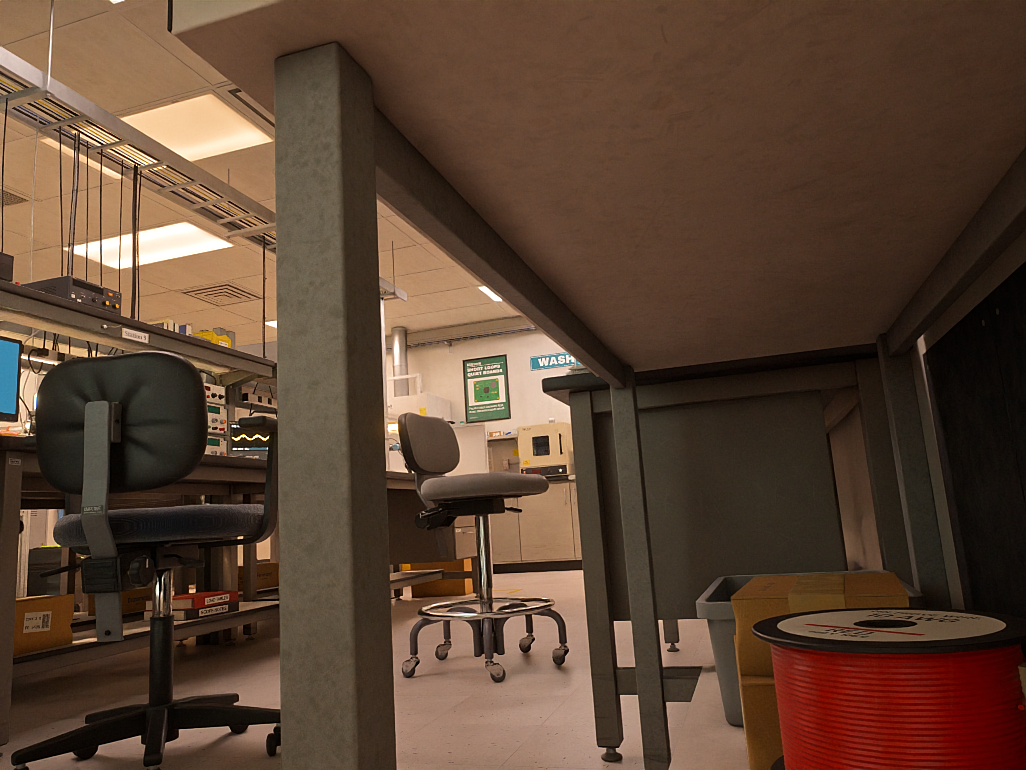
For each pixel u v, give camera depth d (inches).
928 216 31.03
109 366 65.27
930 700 16.45
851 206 29.42
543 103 20.66
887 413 53.24
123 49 135.27
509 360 328.28
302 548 15.64
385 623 16.32
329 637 15.15
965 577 50.79
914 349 57.98
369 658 15.50
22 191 185.63
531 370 324.31
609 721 61.38
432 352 340.23
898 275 39.08
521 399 323.90
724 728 38.29
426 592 215.08
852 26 18.20
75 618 134.39
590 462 65.07
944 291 36.80
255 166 181.03
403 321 325.14
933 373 52.66
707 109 21.54
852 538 111.69
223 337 142.61
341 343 16.10
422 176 22.76
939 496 55.75
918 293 41.94
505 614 96.87
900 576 56.57
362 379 16.61
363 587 15.60
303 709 15.09
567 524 284.10
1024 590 39.46
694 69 19.54
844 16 17.80
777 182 26.76
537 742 67.62
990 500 43.34
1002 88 21.48
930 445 56.60
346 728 14.75
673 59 19.04
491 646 94.52
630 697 81.84
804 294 41.46
